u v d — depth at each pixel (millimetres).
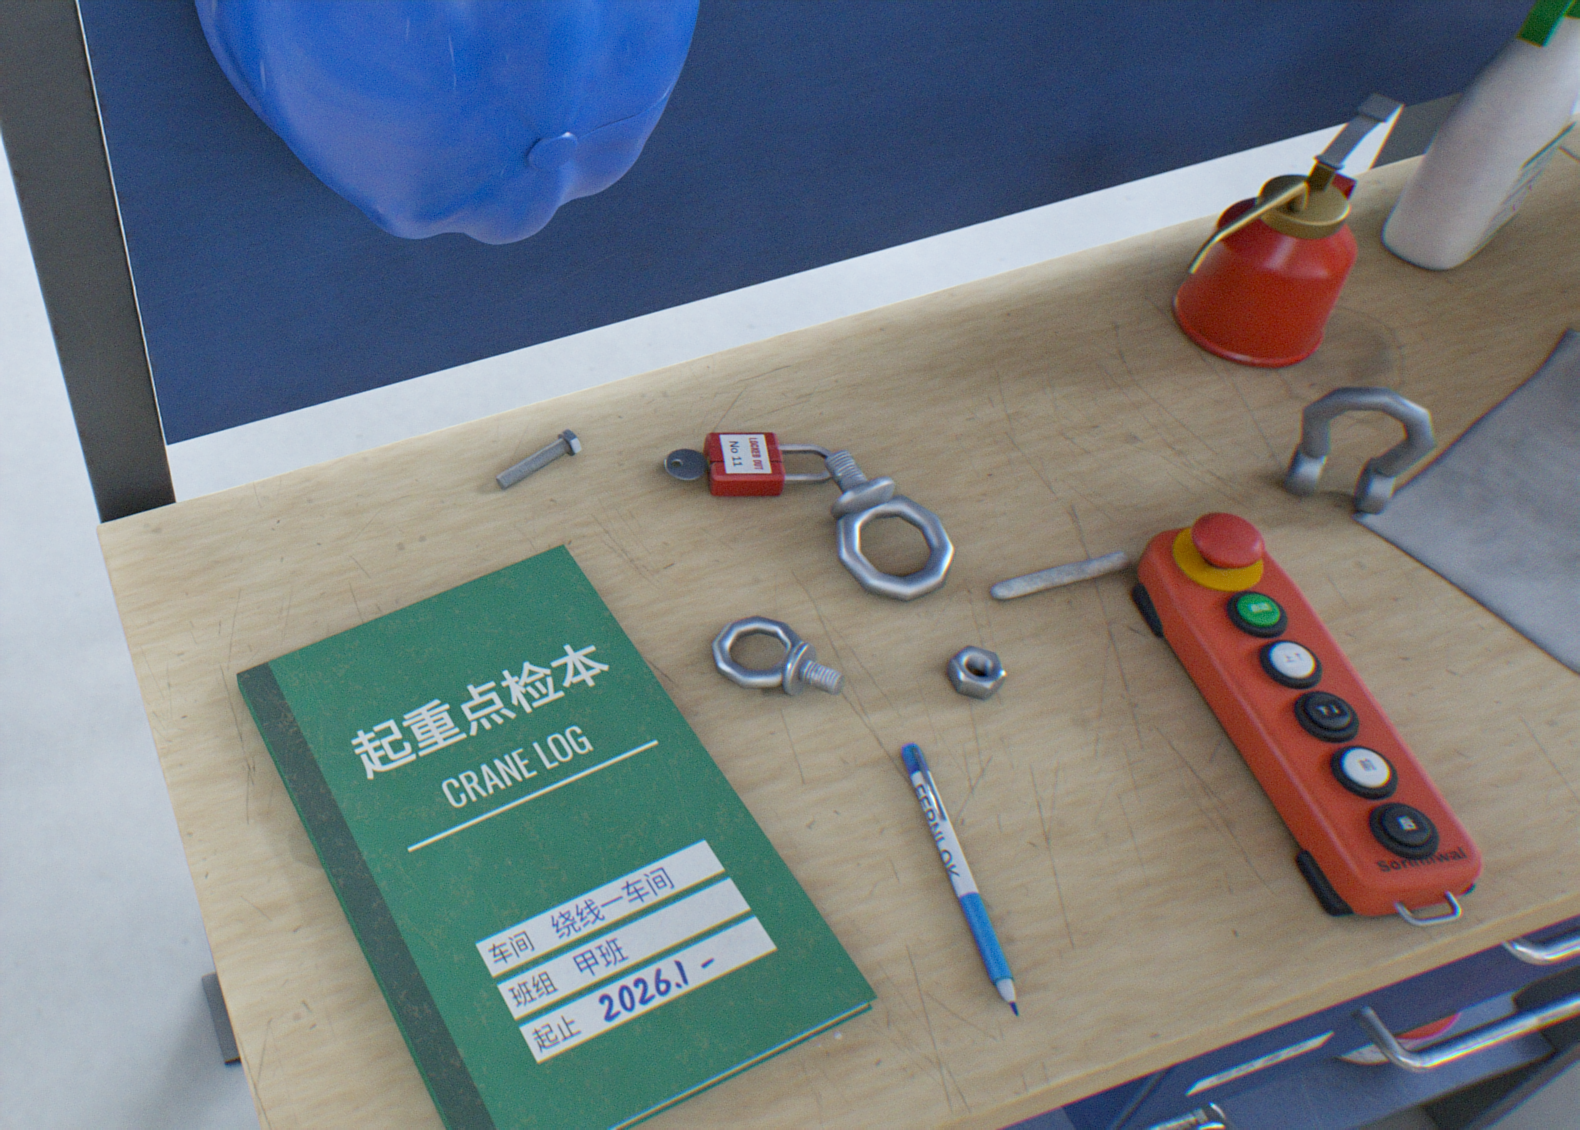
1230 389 1002
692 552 945
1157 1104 1027
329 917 805
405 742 855
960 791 828
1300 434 973
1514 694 844
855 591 918
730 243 1017
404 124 658
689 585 929
